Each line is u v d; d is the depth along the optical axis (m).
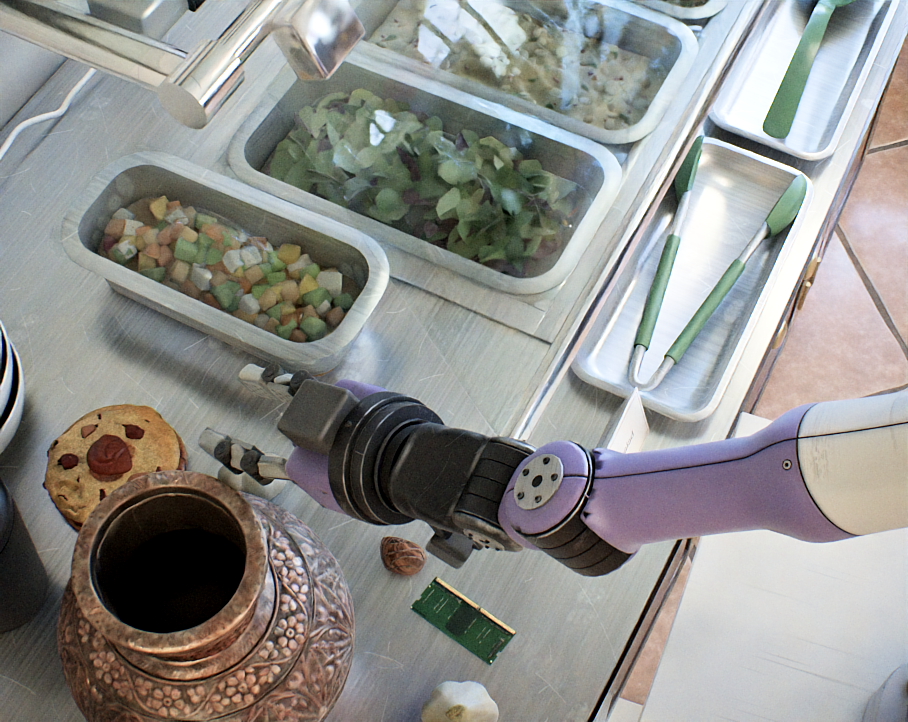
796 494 0.506
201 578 0.887
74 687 0.757
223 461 0.750
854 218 2.209
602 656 0.885
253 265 1.013
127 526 0.749
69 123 1.176
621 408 0.964
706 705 0.832
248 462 0.731
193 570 0.886
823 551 0.898
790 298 1.079
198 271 1.011
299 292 1.007
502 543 0.618
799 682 0.841
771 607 0.874
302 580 0.780
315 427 0.670
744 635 0.862
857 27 1.254
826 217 1.130
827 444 0.503
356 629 0.896
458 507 0.625
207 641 0.688
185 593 0.882
